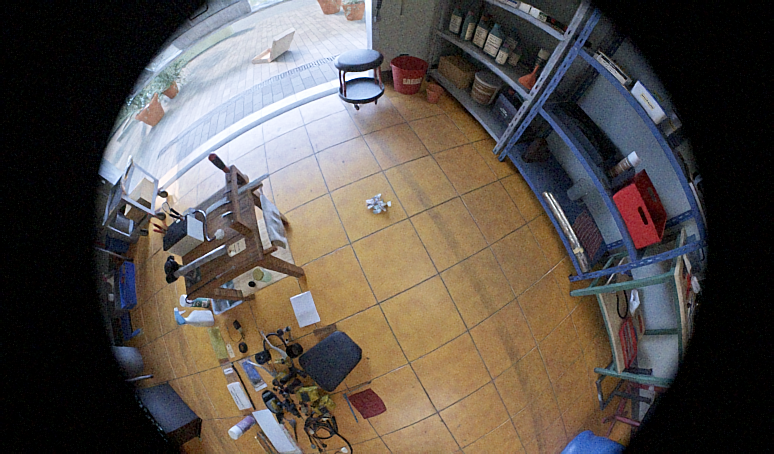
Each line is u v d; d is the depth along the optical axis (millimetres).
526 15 464
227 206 504
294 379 812
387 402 820
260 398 756
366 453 712
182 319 623
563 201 1076
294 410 741
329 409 728
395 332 929
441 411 814
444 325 950
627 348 679
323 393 810
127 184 561
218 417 655
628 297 780
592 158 687
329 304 946
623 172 583
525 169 1116
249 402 732
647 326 708
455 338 936
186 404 618
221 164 484
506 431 767
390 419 791
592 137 754
